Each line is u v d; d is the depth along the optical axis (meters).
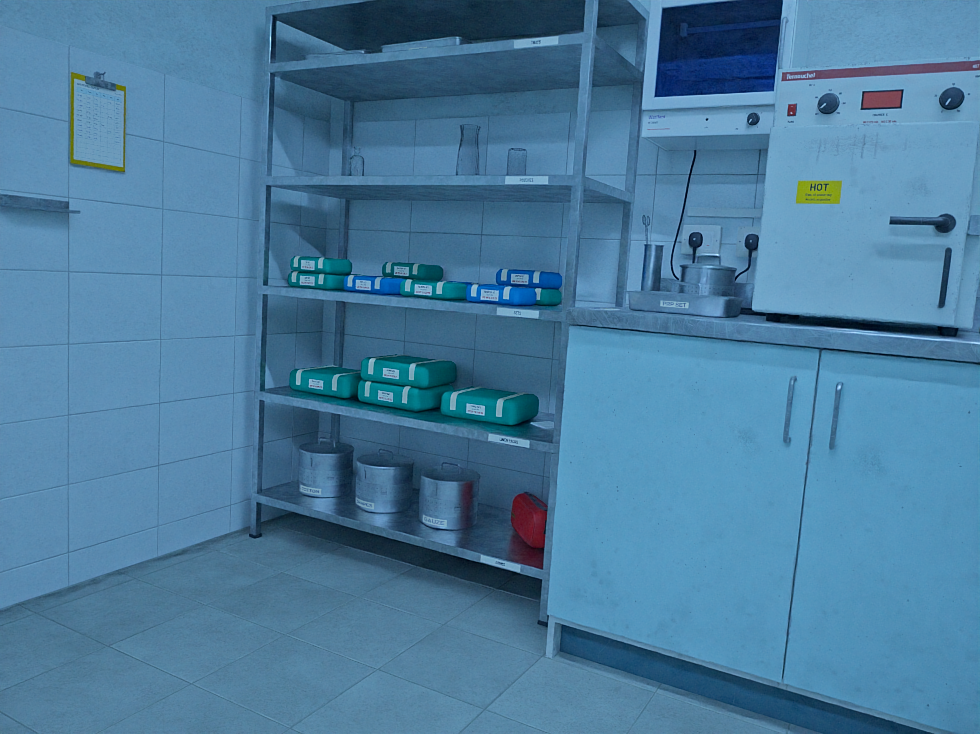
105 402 2.265
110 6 2.146
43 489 2.130
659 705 1.800
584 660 1.991
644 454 1.810
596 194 2.214
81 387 2.194
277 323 2.837
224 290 2.605
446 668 1.906
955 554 1.515
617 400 1.833
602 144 2.443
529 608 2.282
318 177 2.453
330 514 2.528
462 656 1.971
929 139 1.574
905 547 1.557
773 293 1.742
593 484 1.878
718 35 2.236
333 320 3.023
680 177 2.331
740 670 1.736
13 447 2.044
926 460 1.528
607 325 1.809
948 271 1.544
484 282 2.685
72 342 2.155
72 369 2.164
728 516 1.725
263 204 2.576
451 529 2.444
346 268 2.626
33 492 2.107
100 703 1.663
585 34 1.992
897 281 1.621
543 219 2.560
